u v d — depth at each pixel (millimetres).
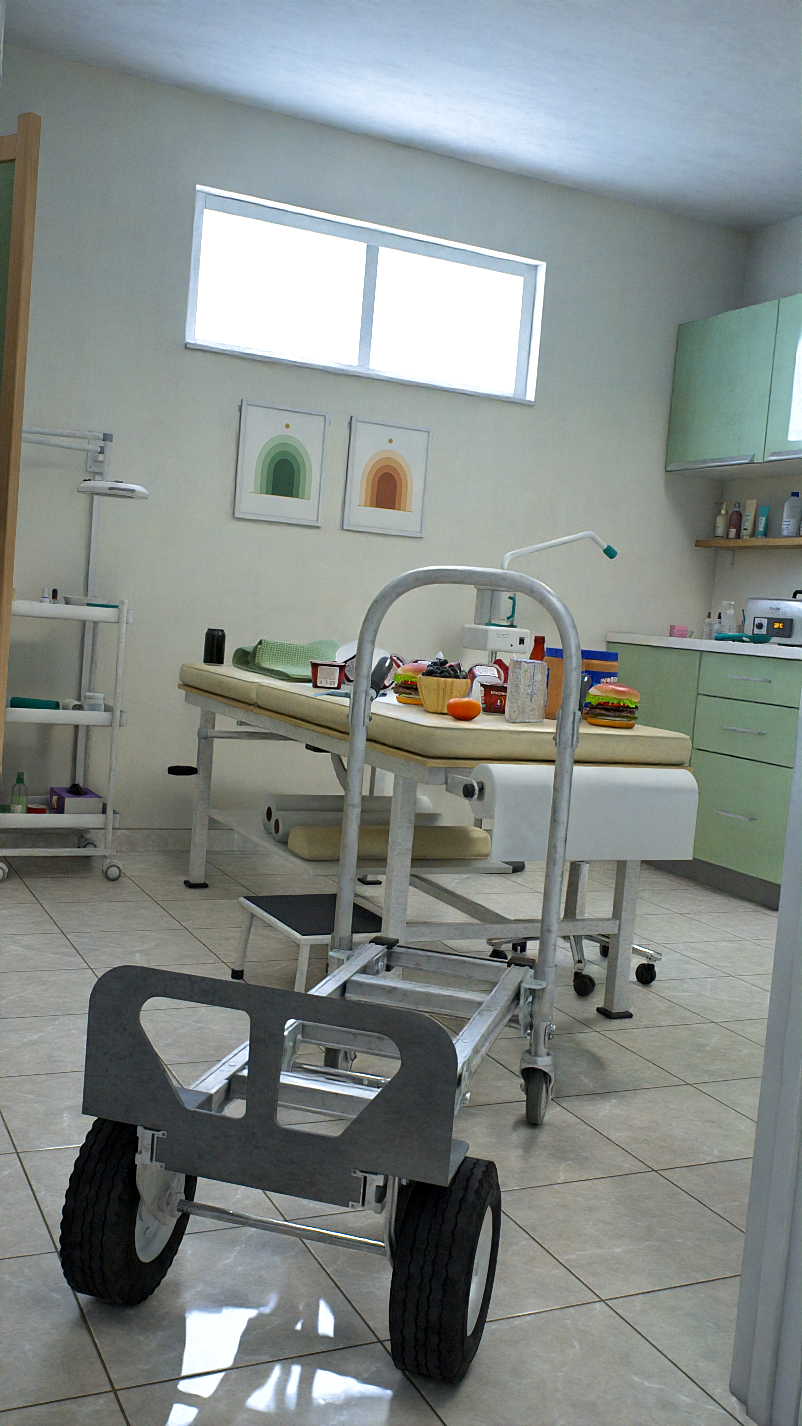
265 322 4707
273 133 4553
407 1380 1551
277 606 4730
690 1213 2063
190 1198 1763
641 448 5335
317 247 4763
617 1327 1707
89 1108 1564
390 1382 1544
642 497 5361
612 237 5179
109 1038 1552
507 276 5104
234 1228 1890
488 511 5062
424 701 2902
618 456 5292
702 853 4750
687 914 4287
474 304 5056
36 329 4279
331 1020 1476
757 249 5403
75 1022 2728
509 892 4403
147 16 3874
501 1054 2747
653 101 4189
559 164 4830
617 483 5302
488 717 2909
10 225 2154
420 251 4909
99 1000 1553
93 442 4381
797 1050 1487
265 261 4685
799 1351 1480
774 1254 1506
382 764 2861
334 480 4777
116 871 4067
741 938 4004
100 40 4071
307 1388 1518
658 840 2738
